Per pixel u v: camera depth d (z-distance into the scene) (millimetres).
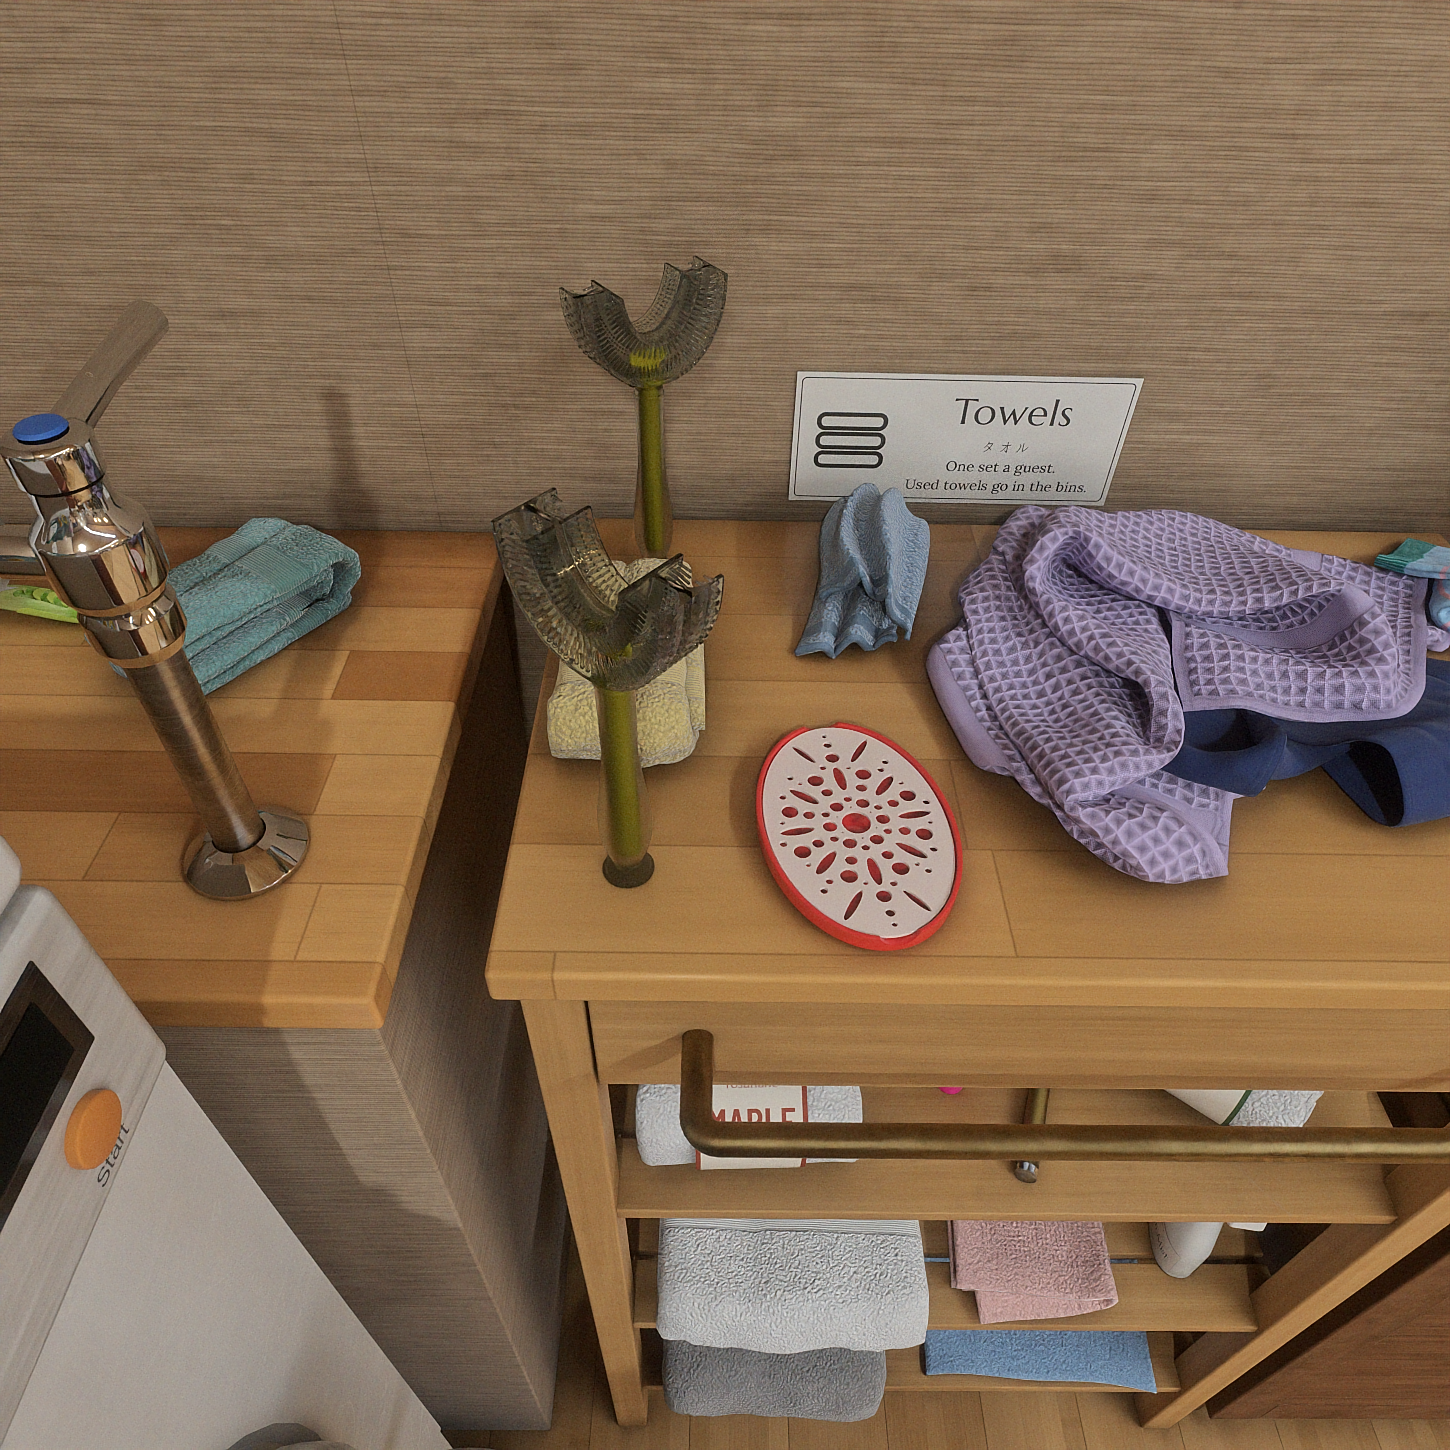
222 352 578
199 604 534
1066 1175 638
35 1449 287
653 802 470
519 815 463
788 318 565
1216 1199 629
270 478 634
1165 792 470
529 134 501
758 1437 976
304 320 565
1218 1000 416
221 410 603
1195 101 491
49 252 540
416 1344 778
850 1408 840
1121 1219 626
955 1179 634
